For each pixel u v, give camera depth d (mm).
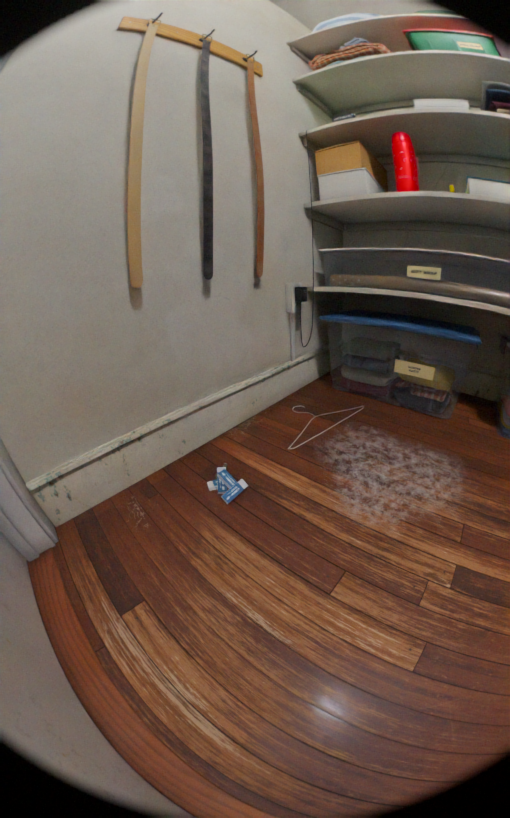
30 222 272
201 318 662
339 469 630
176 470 656
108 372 506
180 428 685
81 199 330
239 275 716
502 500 430
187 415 695
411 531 428
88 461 491
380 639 250
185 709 161
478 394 939
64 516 458
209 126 407
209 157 451
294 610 319
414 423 797
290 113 608
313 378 1191
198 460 695
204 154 438
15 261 281
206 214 520
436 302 940
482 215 537
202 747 103
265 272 794
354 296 1204
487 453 597
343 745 100
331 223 981
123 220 418
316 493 562
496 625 191
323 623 293
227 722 148
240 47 301
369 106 631
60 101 151
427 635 232
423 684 158
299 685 203
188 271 587
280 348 964
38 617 220
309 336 1101
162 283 545
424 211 686
